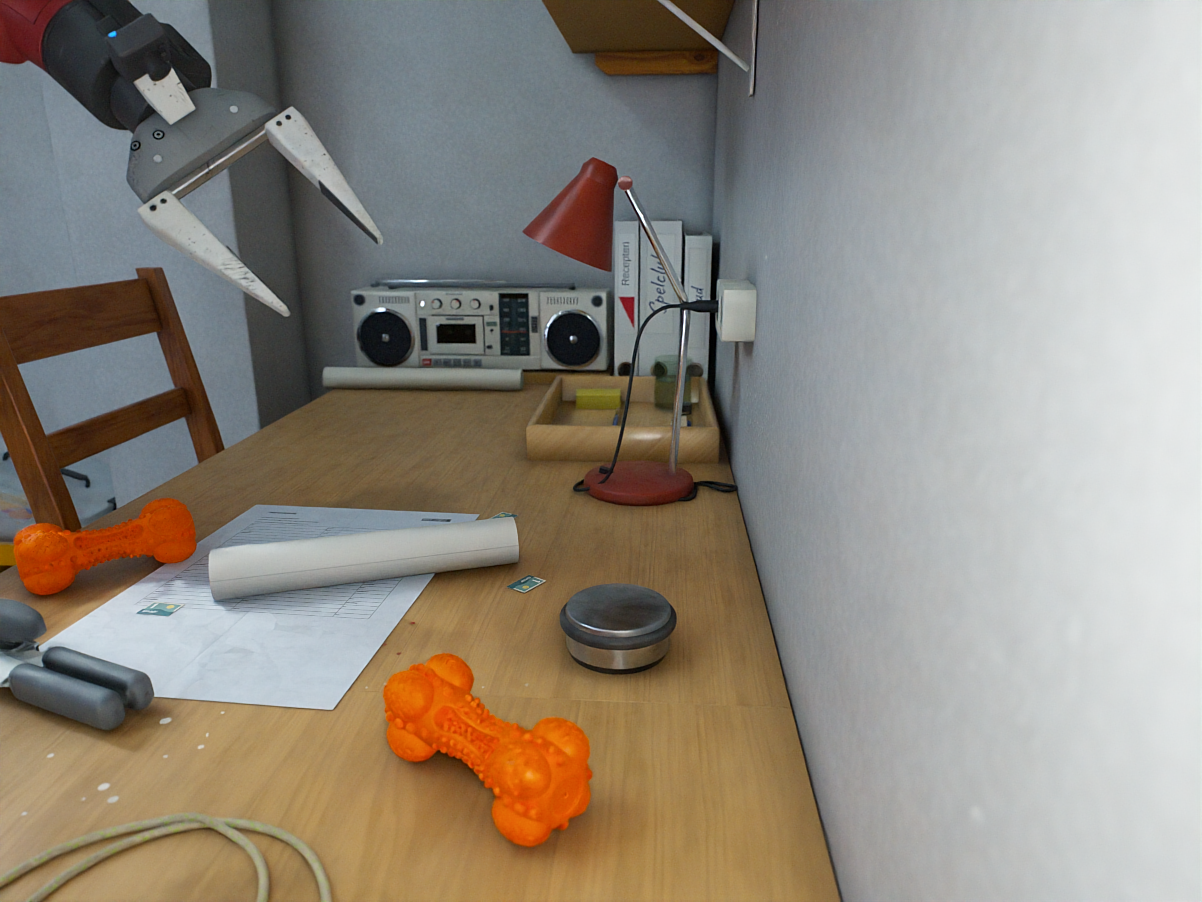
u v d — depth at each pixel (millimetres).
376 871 477
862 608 427
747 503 991
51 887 461
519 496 1095
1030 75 241
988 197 271
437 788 545
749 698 644
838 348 496
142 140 600
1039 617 229
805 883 468
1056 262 223
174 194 606
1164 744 172
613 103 1756
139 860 485
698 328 1586
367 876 473
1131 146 188
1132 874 183
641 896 459
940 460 312
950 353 304
